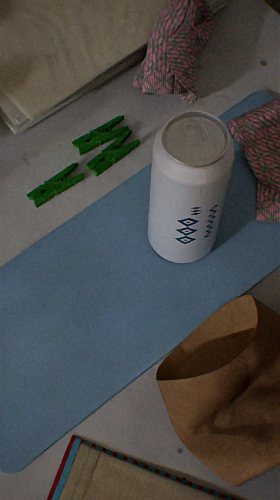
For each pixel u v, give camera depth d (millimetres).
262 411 695
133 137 840
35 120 835
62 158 828
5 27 856
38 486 684
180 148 631
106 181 816
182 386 675
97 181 816
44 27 857
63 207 803
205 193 647
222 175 637
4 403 711
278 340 707
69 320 745
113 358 729
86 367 725
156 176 655
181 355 732
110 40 850
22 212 800
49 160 827
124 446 699
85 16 864
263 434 679
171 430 706
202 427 700
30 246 778
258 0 923
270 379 722
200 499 675
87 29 856
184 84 812
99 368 725
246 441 681
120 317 747
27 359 728
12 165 824
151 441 701
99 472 685
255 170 810
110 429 705
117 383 719
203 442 699
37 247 778
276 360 725
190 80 821
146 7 870
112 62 837
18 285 760
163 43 831
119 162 827
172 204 669
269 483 687
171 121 640
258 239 784
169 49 819
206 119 643
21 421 704
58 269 768
